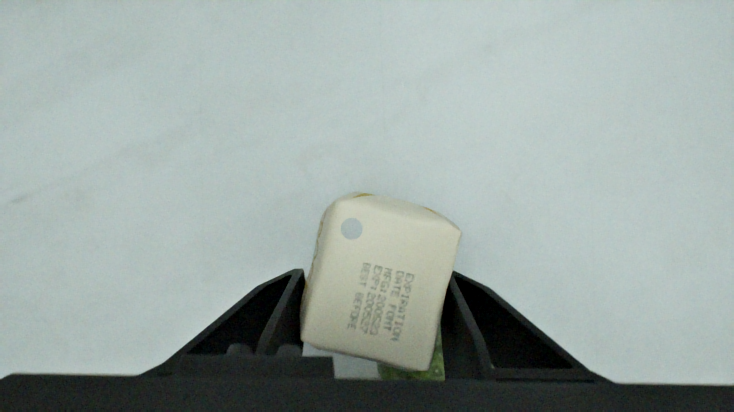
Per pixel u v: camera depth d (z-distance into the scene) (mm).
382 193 197
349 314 94
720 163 198
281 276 113
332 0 199
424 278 95
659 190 197
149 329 196
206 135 198
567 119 198
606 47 199
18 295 196
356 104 198
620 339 196
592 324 196
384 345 94
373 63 198
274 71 198
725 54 199
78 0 199
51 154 197
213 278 196
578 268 197
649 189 197
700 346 196
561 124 198
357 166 197
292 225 197
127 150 198
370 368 195
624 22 199
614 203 197
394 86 198
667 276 196
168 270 196
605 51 199
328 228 96
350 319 94
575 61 199
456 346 97
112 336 196
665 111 198
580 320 196
